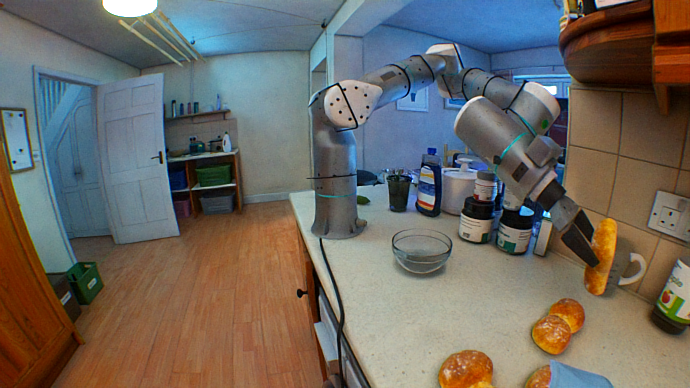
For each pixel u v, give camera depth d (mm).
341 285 499
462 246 643
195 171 3373
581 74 349
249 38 2659
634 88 273
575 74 364
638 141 290
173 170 3245
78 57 1202
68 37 993
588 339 246
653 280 253
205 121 3307
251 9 1836
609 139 363
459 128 418
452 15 2021
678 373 113
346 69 2488
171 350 1034
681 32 81
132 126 2006
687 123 182
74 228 2041
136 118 2021
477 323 362
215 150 3189
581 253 235
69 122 1733
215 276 1903
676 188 216
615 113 334
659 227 248
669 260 224
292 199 1072
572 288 386
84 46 1246
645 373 141
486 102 385
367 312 418
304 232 758
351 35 2375
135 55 2047
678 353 135
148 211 2331
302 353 1225
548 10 1343
